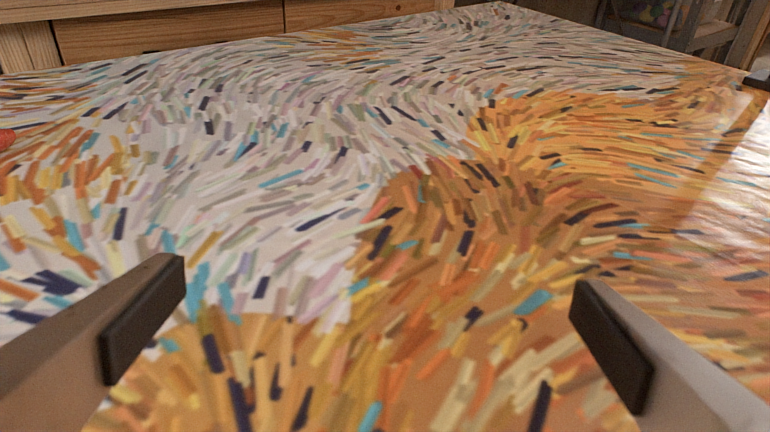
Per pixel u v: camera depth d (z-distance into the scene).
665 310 0.375
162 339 0.327
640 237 0.446
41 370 0.069
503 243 0.428
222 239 0.411
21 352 0.072
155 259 0.107
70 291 0.356
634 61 0.843
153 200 0.450
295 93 0.658
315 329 0.341
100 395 0.084
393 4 1.115
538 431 0.290
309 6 1.004
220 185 0.475
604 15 2.270
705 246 0.441
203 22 0.902
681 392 0.077
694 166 0.558
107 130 0.548
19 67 0.796
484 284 0.386
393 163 0.527
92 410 0.082
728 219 0.477
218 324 0.340
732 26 2.261
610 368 0.095
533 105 0.671
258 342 0.329
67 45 0.802
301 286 0.373
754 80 0.767
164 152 0.518
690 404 0.074
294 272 0.385
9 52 0.780
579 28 0.990
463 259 0.408
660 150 0.585
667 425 0.080
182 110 0.599
